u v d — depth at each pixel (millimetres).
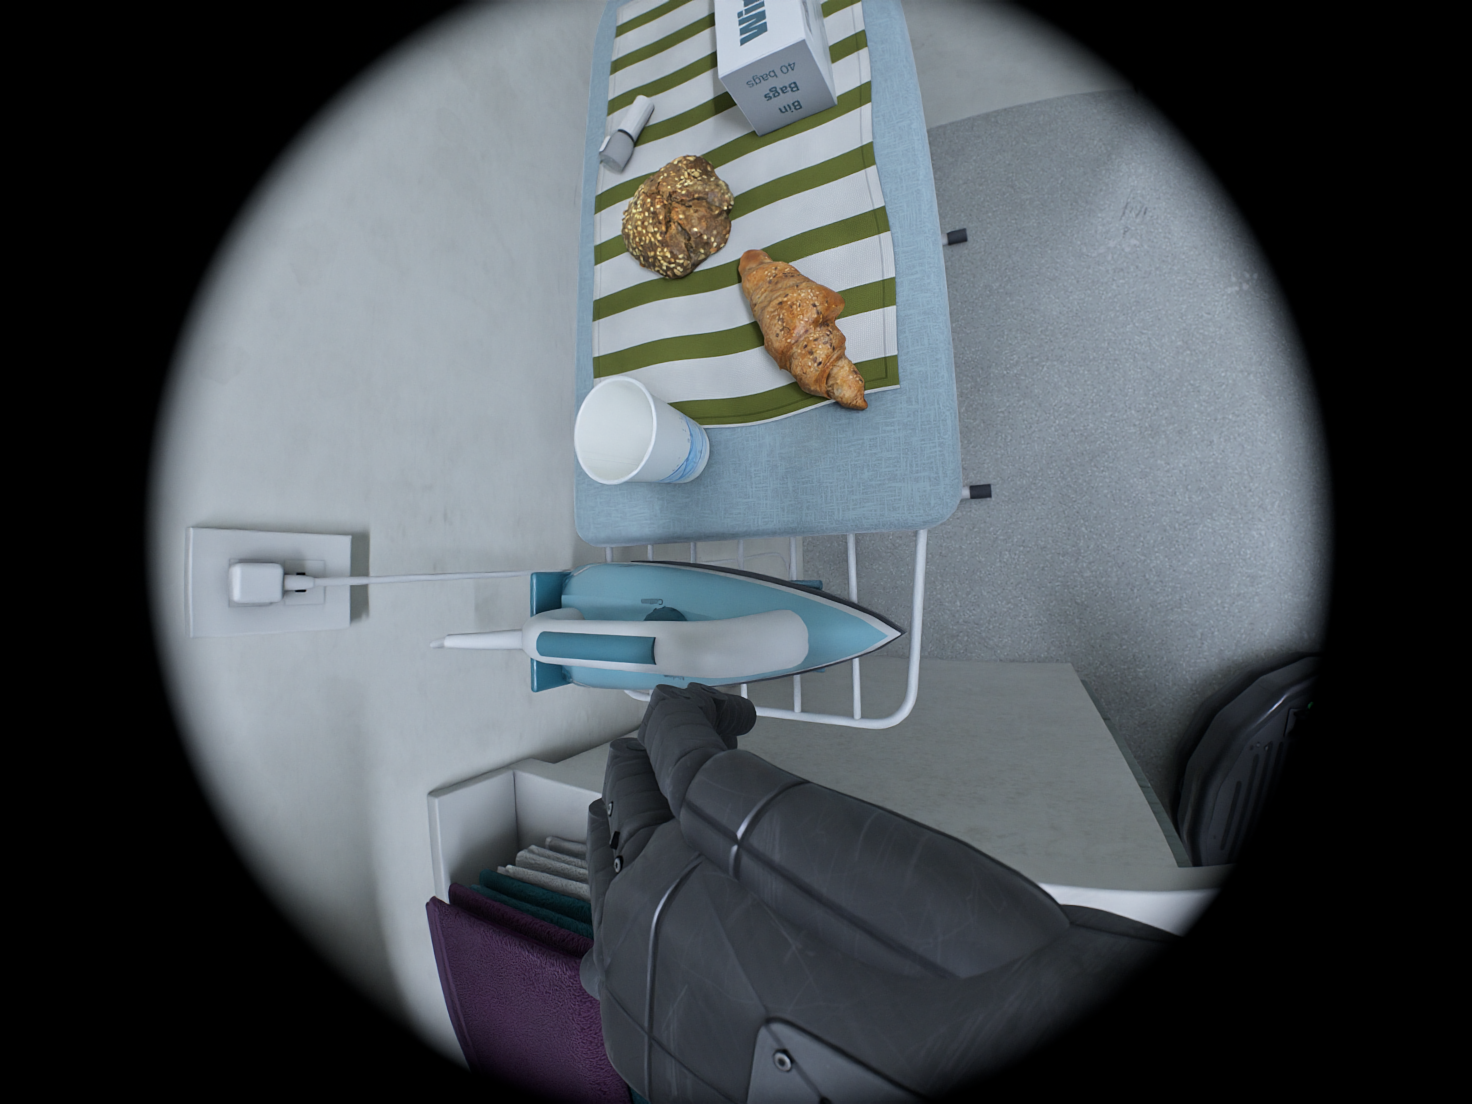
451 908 355
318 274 384
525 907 363
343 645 399
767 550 1146
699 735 106
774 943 71
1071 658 1038
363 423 423
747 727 157
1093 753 533
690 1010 73
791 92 389
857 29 397
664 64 501
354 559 412
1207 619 919
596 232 527
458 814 457
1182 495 952
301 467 376
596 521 506
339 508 403
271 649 349
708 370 451
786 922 73
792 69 367
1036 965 54
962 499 1161
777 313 369
